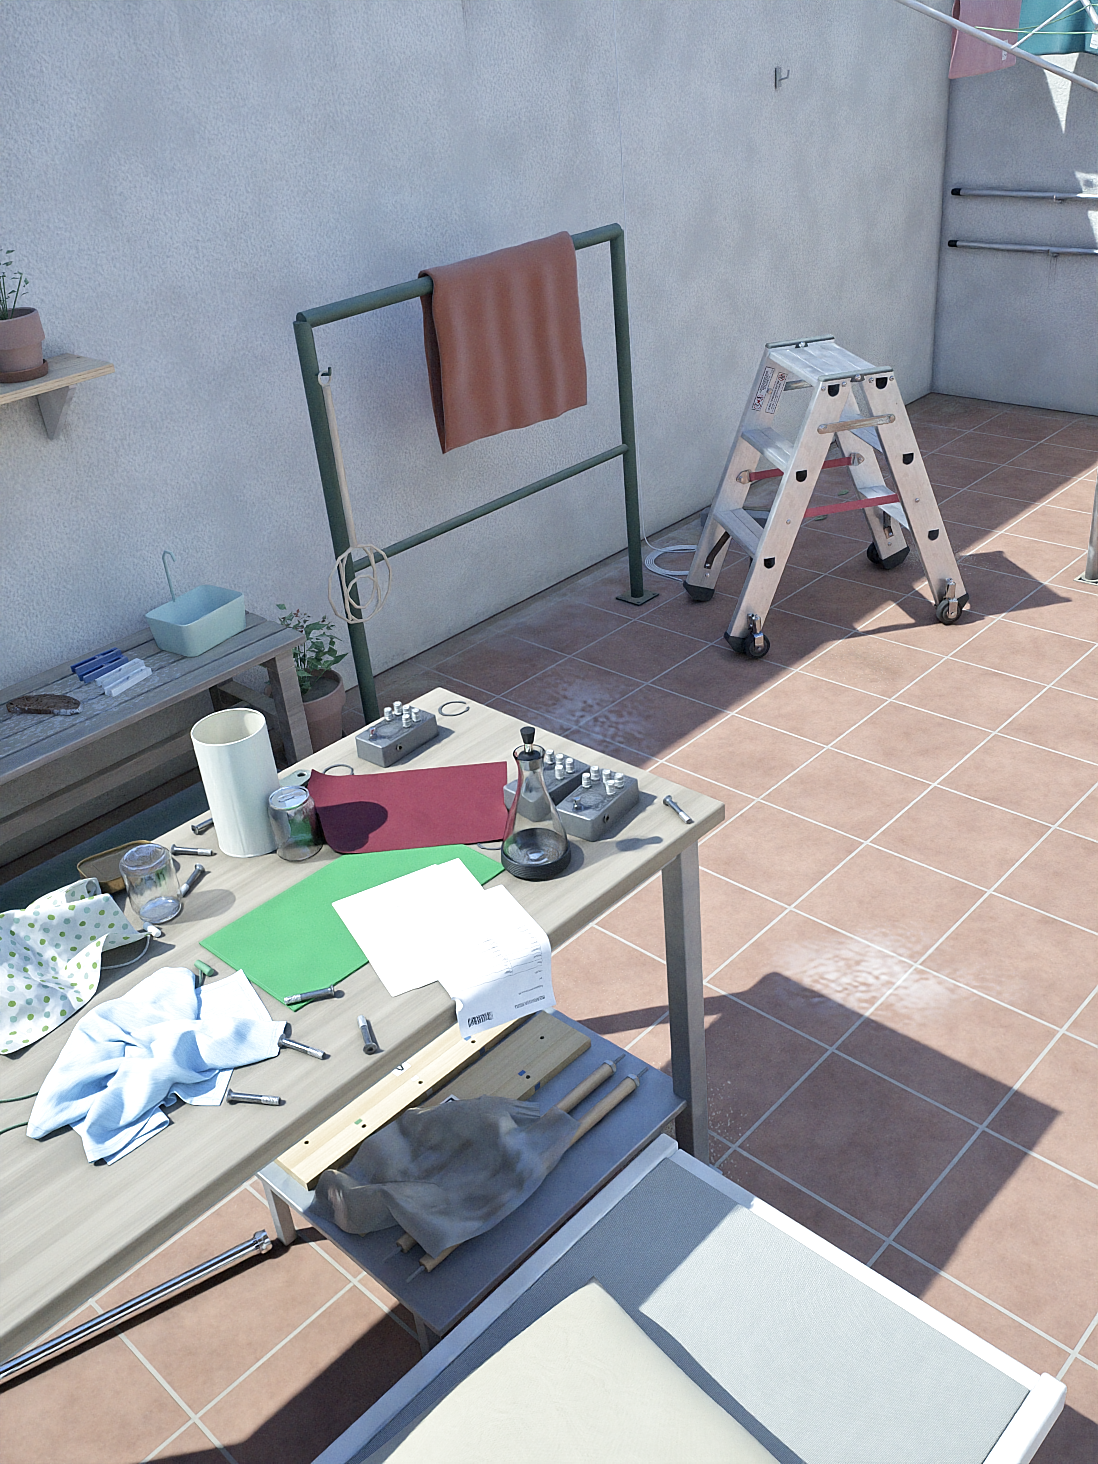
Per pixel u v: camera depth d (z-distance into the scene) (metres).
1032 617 3.852
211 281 3.138
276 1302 2.061
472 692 3.758
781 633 3.907
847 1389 1.521
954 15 3.476
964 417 5.472
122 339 3.020
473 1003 1.525
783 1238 1.706
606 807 1.768
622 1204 1.776
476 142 3.586
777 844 2.993
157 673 3.013
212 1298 2.078
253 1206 2.229
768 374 3.823
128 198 2.931
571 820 1.766
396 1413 1.545
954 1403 1.495
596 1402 1.407
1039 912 2.707
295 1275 2.102
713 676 3.713
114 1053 1.470
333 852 1.795
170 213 3.013
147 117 2.908
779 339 4.870
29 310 2.752
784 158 4.574
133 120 2.887
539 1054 2.172
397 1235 1.905
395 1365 1.949
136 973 1.607
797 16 4.398
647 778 1.886
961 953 2.620
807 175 4.697
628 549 4.126
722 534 4.041
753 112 4.382
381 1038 1.469
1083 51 4.573
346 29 3.198
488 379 3.418
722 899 2.837
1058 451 5.027
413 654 3.991
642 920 2.799
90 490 3.074
